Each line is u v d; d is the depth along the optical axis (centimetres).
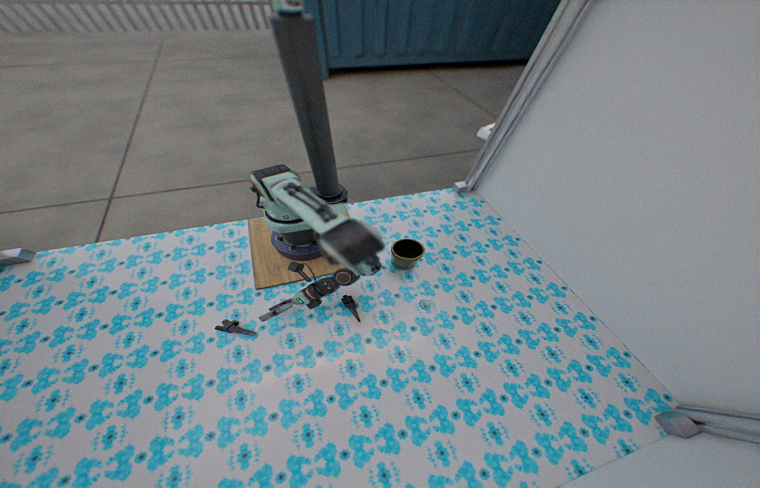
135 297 63.7
